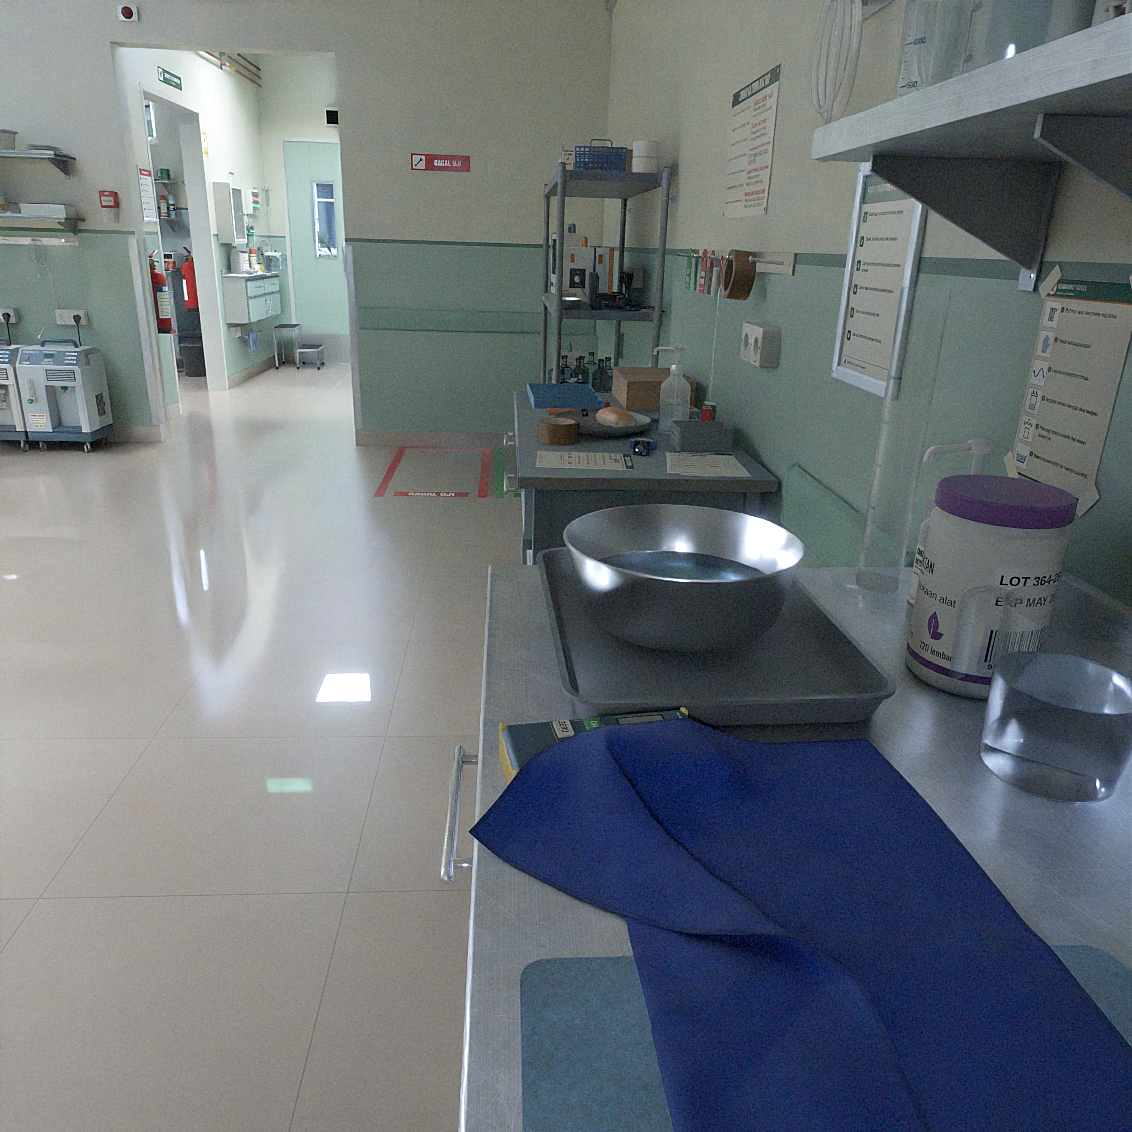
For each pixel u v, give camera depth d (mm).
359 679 2633
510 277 5312
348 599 3213
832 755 728
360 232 5170
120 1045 1425
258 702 2485
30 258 5103
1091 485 867
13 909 1702
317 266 8860
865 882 582
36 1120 1301
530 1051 450
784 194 1833
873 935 535
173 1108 1326
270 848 1895
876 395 1372
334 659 2753
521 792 624
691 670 865
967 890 578
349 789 2106
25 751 2216
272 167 8513
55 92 4822
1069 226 905
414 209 5146
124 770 2152
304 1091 1359
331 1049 1431
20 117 4853
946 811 662
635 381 2509
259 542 3778
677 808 645
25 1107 1320
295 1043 1439
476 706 2502
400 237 5194
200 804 2033
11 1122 1297
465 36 4857
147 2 4705
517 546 3834
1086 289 876
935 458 1183
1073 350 895
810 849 612
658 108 3363
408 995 1538
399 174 5076
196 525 3971
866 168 1387
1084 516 879
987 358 1057
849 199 1486
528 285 5335
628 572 830
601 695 811
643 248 3707
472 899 559
